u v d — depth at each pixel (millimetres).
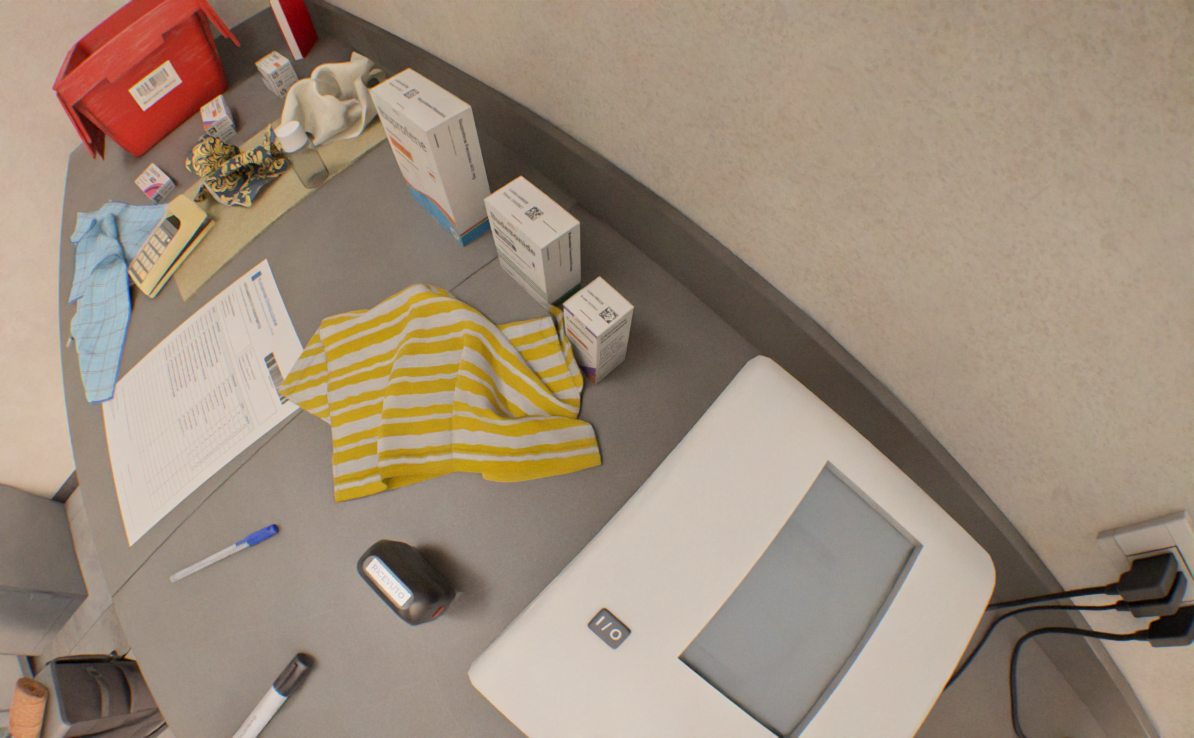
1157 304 118
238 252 474
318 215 493
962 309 232
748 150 293
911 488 199
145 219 517
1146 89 78
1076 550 226
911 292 259
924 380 292
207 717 272
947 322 247
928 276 241
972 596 170
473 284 447
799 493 196
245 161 476
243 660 300
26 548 846
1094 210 130
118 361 417
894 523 192
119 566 321
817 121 235
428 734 287
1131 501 169
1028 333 199
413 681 304
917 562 180
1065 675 260
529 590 336
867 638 169
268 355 418
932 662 159
